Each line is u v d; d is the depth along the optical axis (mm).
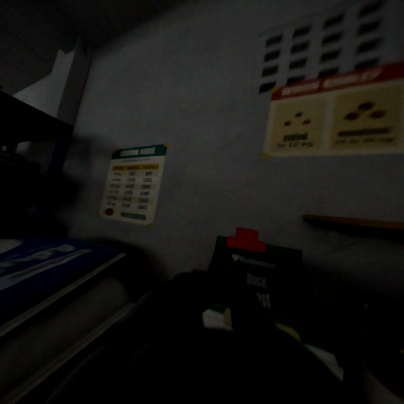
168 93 692
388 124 366
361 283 341
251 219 458
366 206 359
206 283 154
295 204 418
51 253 349
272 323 75
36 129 821
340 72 431
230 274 257
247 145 501
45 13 812
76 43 958
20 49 1118
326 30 465
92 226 754
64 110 943
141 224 629
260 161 475
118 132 795
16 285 228
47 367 219
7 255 314
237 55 575
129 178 701
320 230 386
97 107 920
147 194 640
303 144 433
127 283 607
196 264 504
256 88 526
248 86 535
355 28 433
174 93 676
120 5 803
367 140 377
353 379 236
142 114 741
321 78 442
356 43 426
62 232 851
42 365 221
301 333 178
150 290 112
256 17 569
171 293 118
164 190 609
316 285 372
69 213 854
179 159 605
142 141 709
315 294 370
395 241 331
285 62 499
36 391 243
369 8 439
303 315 195
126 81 842
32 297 228
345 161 389
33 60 1203
